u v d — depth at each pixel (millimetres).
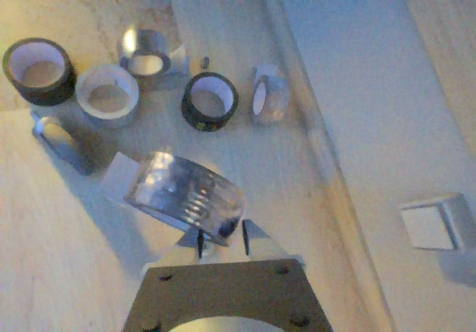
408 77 424
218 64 639
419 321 493
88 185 520
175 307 121
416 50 406
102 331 475
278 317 111
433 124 405
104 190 264
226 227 216
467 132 341
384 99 468
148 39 507
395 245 507
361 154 536
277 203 598
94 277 489
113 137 550
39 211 493
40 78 541
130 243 515
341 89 549
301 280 132
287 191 609
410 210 414
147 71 577
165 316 117
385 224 518
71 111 542
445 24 339
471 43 320
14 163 500
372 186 527
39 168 508
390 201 498
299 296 122
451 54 340
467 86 332
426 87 403
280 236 583
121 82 554
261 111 570
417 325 499
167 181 206
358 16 481
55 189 506
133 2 623
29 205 491
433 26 351
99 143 541
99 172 530
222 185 212
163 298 128
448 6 333
